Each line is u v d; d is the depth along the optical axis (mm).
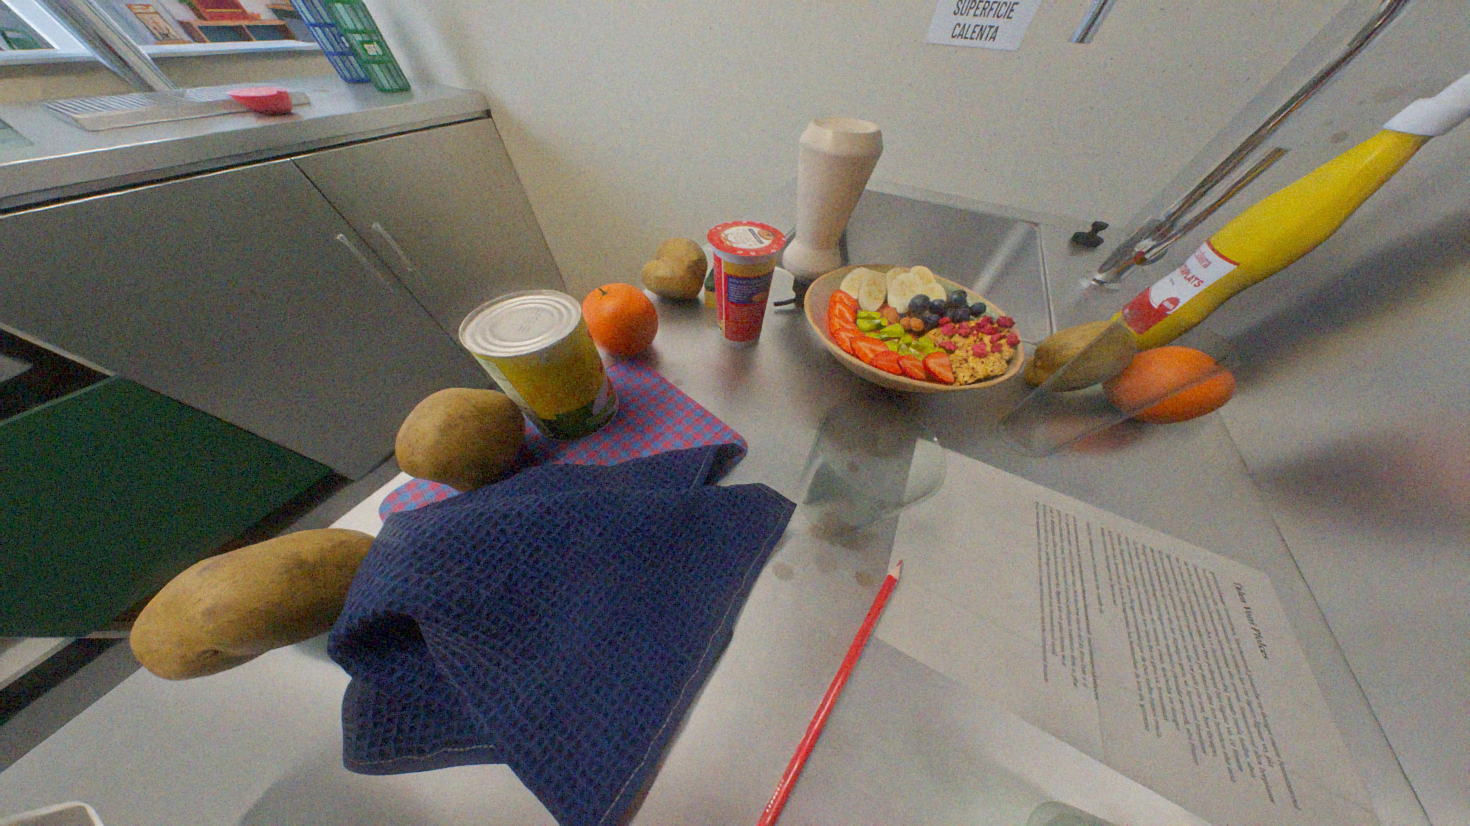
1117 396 301
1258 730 177
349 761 151
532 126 1021
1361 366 246
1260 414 290
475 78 992
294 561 158
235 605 139
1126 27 460
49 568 717
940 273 729
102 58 722
